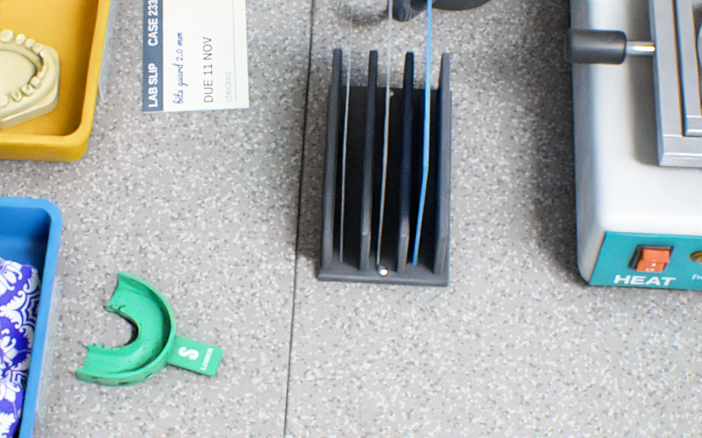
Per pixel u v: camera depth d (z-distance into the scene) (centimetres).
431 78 111.9
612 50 96.7
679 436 98.5
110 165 109.7
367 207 100.4
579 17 106.7
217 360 101.4
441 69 105.2
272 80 112.4
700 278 99.7
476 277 104.4
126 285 104.9
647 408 99.5
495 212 106.6
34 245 106.5
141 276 105.6
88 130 106.2
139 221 107.5
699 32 97.7
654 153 97.0
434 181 107.0
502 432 99.2
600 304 103.1
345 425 99.9
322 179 108.4
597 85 99.9
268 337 103.0
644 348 101.4
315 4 115.4
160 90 112.3
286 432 99.9
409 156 102.1
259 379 101.7
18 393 97.5
